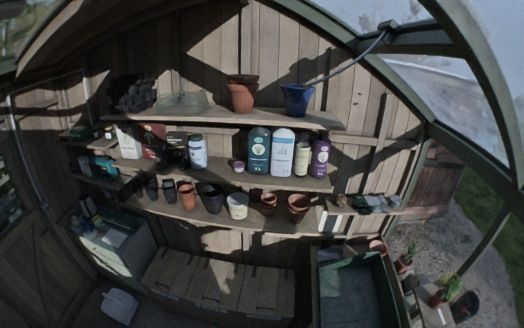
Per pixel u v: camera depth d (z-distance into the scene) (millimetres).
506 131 191
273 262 1552
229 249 1554
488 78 170
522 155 181
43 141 1039
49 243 1004
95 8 556
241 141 1097
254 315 1088
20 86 726
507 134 192
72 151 1361
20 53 484
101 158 1269
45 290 765
